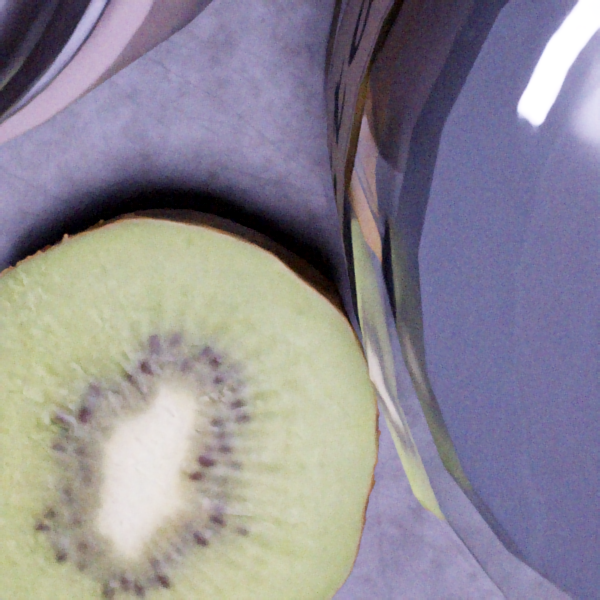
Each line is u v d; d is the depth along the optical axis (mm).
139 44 112
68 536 165
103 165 188
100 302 157
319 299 156
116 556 166
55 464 163
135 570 166
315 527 164
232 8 182
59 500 164
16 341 159
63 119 186
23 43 76
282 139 188
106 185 189
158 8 106
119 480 163
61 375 159
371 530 207
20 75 82
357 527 164
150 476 163
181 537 165
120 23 100
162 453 162
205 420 160
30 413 161
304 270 161
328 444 162
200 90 185
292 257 163
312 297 156
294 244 192
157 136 187
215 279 156
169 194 190
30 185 189
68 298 157
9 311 158
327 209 191
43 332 158
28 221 190
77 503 164
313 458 162
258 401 160
